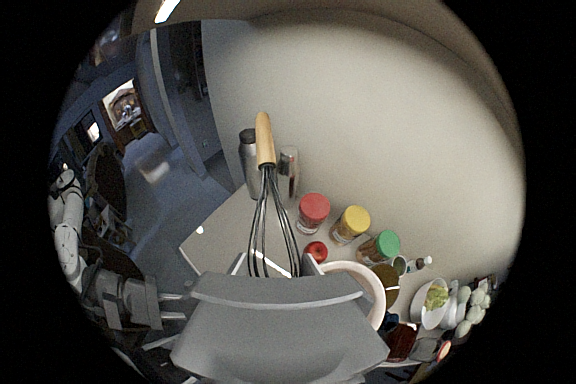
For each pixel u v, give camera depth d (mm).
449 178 162
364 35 117
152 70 955
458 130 103
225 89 394
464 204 143
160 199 1442
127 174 1696
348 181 368
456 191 155
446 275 250
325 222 491
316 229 402
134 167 1841
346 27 121
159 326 69
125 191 1421
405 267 303
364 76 178
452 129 114
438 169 177
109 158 1017
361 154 293
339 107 253
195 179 1717
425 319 149
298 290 58
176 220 1291
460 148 114
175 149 2198
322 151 358
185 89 1034
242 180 805
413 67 106
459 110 82
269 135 177
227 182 1714
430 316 143
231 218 481
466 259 149
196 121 1409
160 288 740
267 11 131
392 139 223
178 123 1050
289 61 233
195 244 398
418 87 124
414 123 171
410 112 165
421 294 209
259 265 382
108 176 858
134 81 1354
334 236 408
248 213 500
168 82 710
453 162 140
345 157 326
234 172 804
